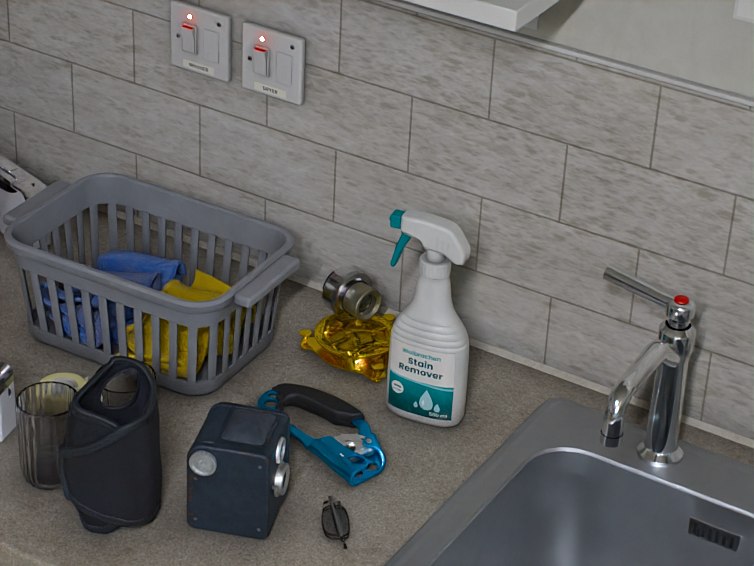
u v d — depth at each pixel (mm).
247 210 2544
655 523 2243
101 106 2601
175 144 2561
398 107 2347
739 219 2169
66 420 2056
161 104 2544
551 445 2263
